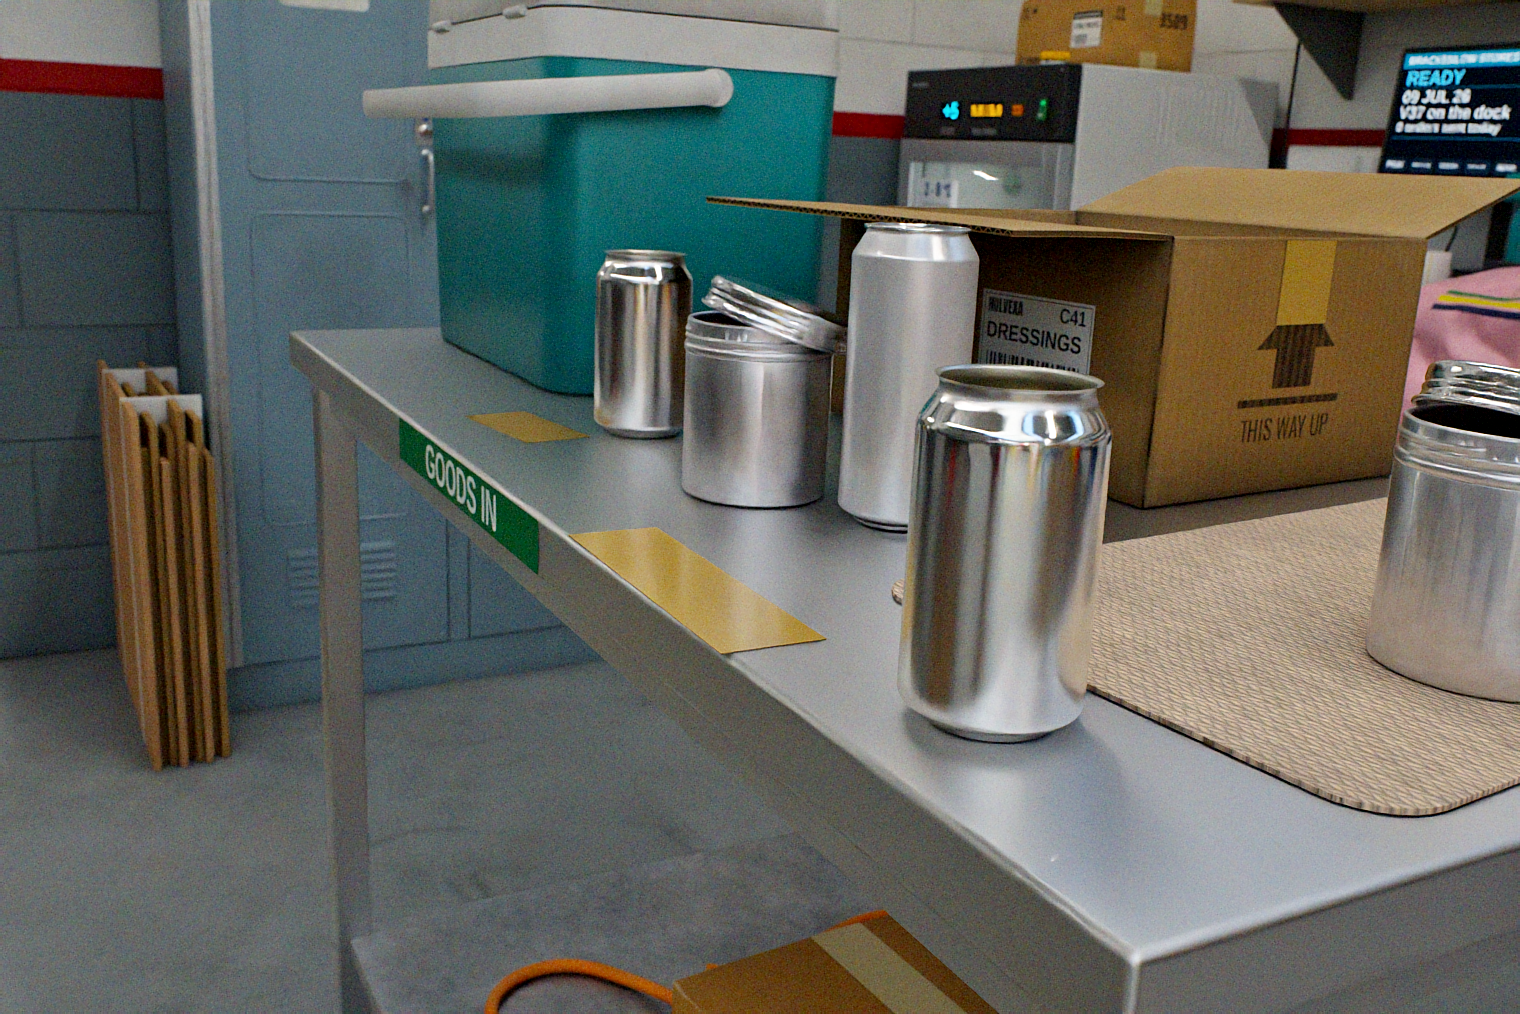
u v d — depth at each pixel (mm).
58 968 1797
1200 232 1036
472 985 1423
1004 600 447
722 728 548
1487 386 512
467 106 996
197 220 2374
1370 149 2909
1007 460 436
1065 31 3170
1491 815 432
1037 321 856
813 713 488
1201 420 809
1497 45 2511
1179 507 811
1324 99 3074
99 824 2170
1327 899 380
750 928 1550
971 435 439
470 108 995
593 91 1006
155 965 1812
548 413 1006
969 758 456
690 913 1575
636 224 1063
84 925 1895
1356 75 2997
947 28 3503
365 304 2540
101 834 2140
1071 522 444
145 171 2720
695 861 1691
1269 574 673
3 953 1823
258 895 1989
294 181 2432
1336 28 2936
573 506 751
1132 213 1094
